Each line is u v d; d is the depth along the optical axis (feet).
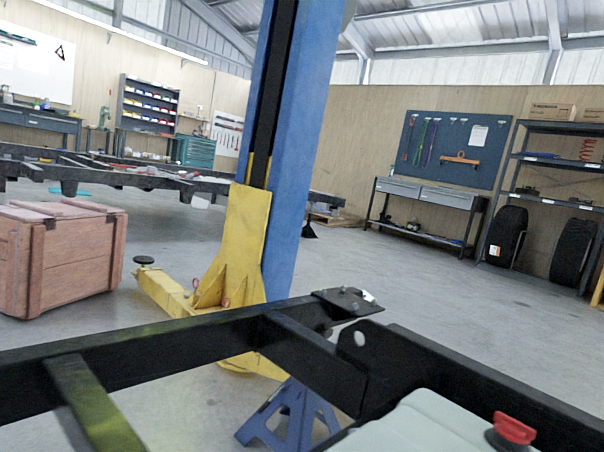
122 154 21.410
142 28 22.251
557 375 6.823
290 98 4.871
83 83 20.329
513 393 1.780
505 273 15.289
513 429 1.454
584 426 1.608
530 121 14.858
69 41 19.411
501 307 10.562
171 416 3.998
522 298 12.050
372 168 21.964
